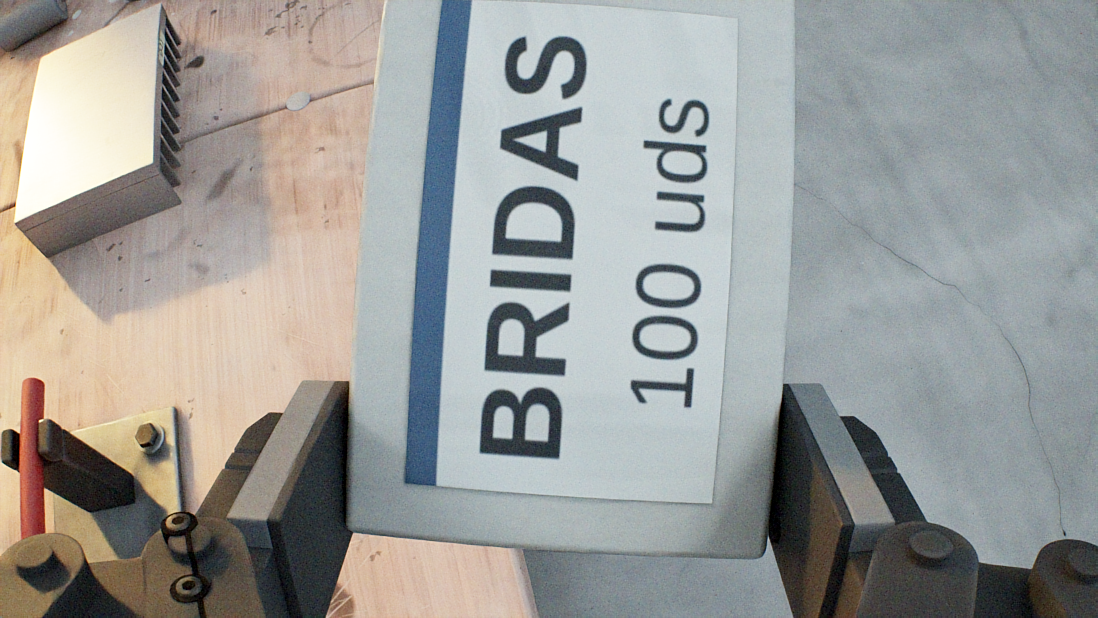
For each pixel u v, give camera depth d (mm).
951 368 1311
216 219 437
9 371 403
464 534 113
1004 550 1158
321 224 429
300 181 444
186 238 433
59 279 429
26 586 71
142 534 349
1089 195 1452
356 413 114
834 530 89
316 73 483
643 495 113
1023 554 1150
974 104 1574
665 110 112
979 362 1311
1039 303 1352
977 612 77
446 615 333
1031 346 1315
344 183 440
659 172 112
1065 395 1266
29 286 429
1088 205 1441
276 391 386
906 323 1357
